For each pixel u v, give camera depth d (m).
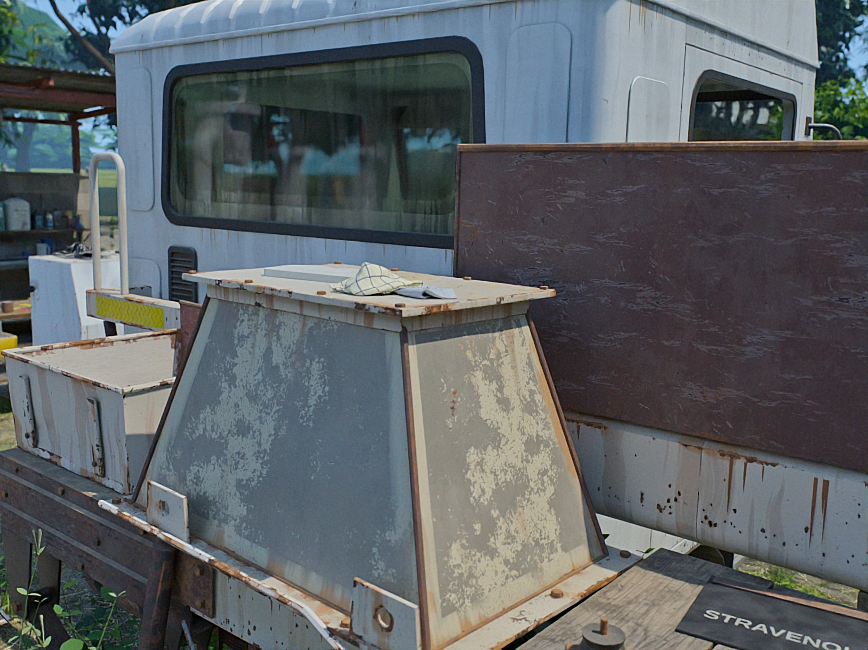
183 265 3.237
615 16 2.094
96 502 2.061
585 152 1.798
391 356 1.492
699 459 1.721
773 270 1.587
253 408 1.732
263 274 1.869
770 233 1.584
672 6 2.284
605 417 1.862
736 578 1.637
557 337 1.897
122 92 3.391
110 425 2.064
